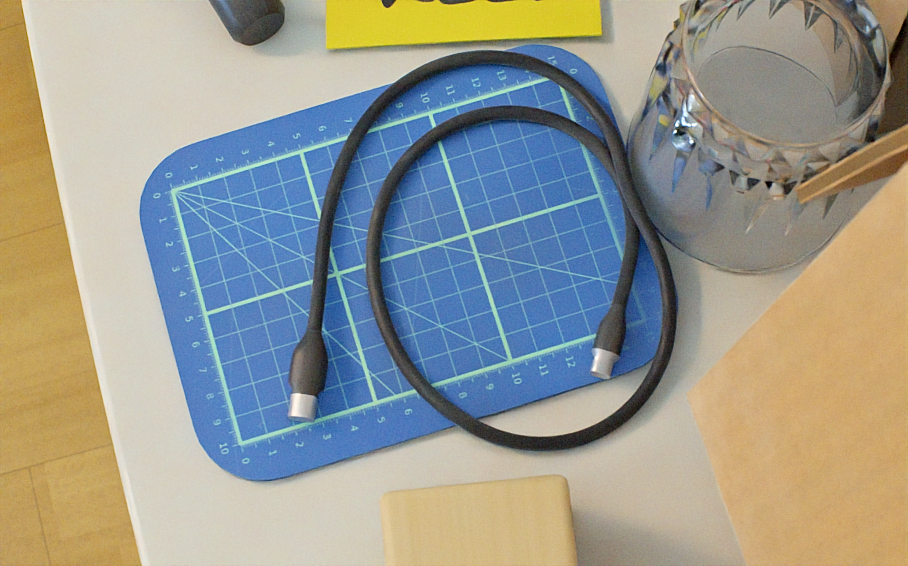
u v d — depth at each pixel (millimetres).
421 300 648
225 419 637
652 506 625
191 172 667
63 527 1382
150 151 674
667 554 620
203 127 676
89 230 665
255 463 632
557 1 681
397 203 660
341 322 646
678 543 621
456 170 663
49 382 1419
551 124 663
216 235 659
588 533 623
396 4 684
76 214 667
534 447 628
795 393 400
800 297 388
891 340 354
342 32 681
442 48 682
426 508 579
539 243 653
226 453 633
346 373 641
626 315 643
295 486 632
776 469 417
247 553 625
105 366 648
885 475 368
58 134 678
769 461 419
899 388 355
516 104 670
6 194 1470
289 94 679
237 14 666
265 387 640
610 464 630
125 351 650
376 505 629
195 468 635
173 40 688
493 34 677
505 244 653
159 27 690
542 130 666
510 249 653
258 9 665
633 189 646
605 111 662
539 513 577
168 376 646
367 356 642
